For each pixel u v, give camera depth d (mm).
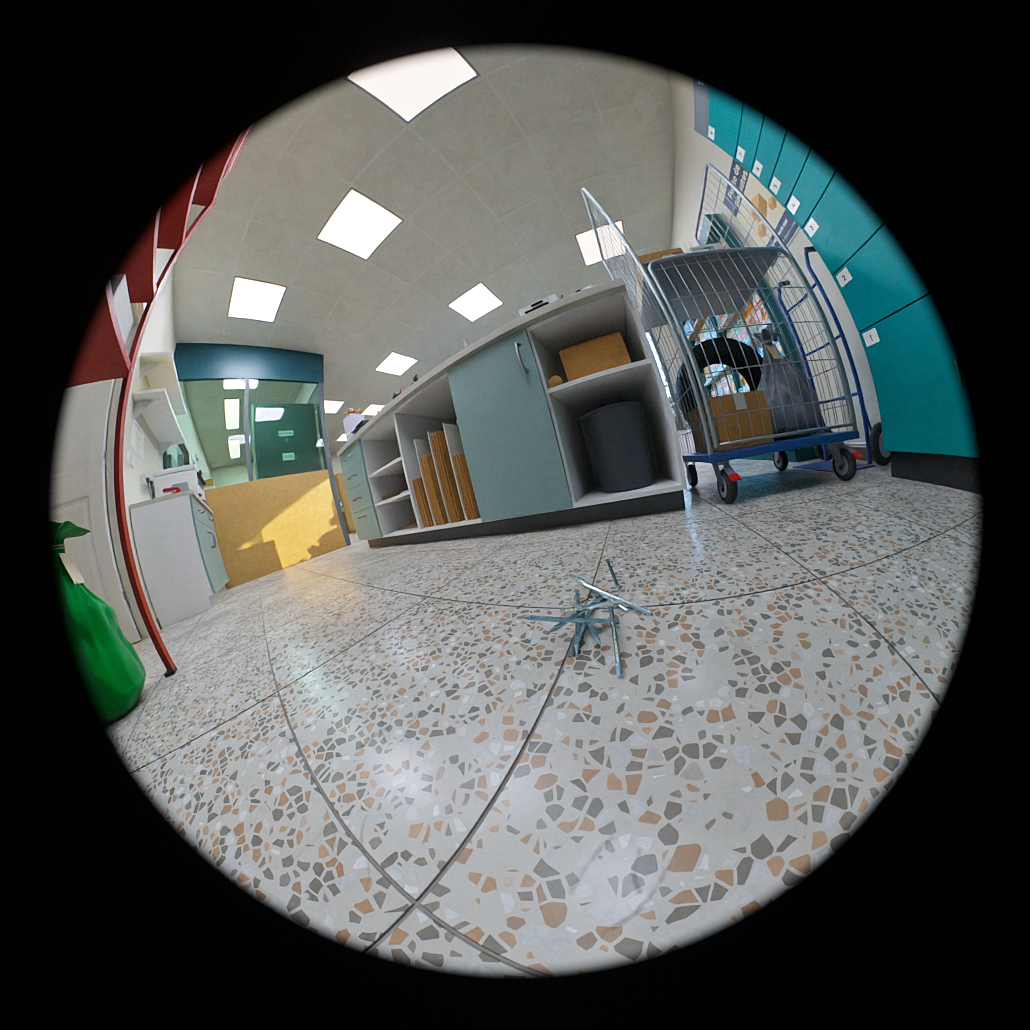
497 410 911
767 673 114
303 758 106
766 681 108
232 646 303
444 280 1841
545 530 974
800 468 693
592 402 1060
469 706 204
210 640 308
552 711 181
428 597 541
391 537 1610
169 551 443
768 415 506
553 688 213
